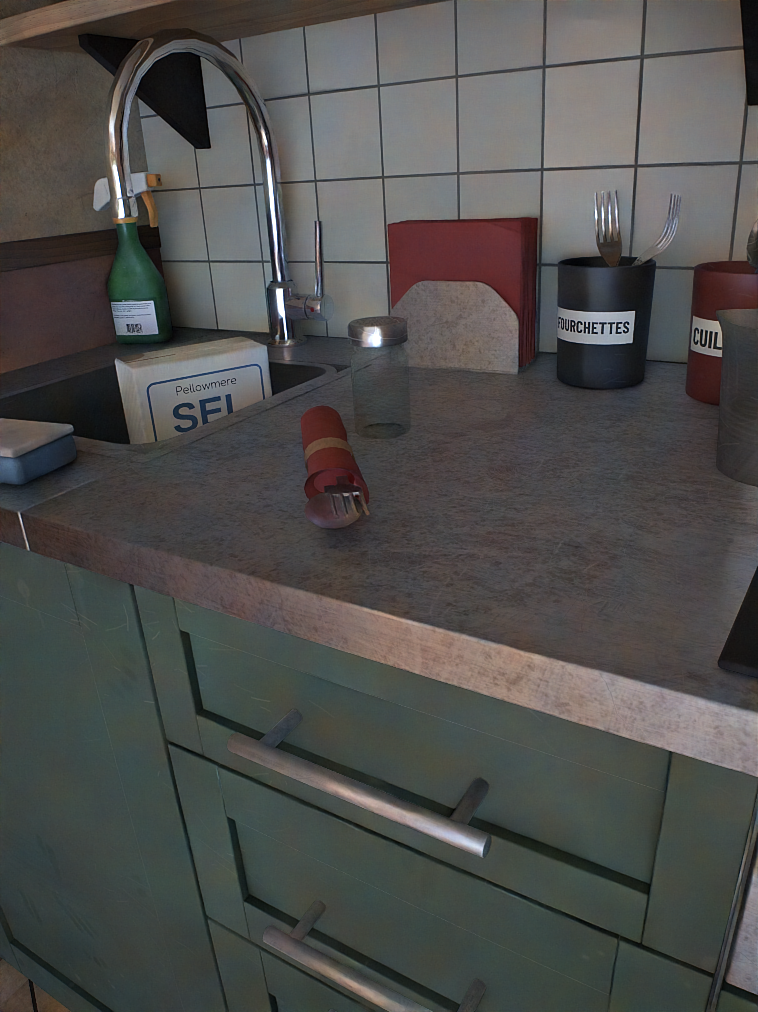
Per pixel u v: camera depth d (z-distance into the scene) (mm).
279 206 931
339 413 701
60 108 952
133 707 582
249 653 481
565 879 412
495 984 493
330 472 507
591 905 409
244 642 479
